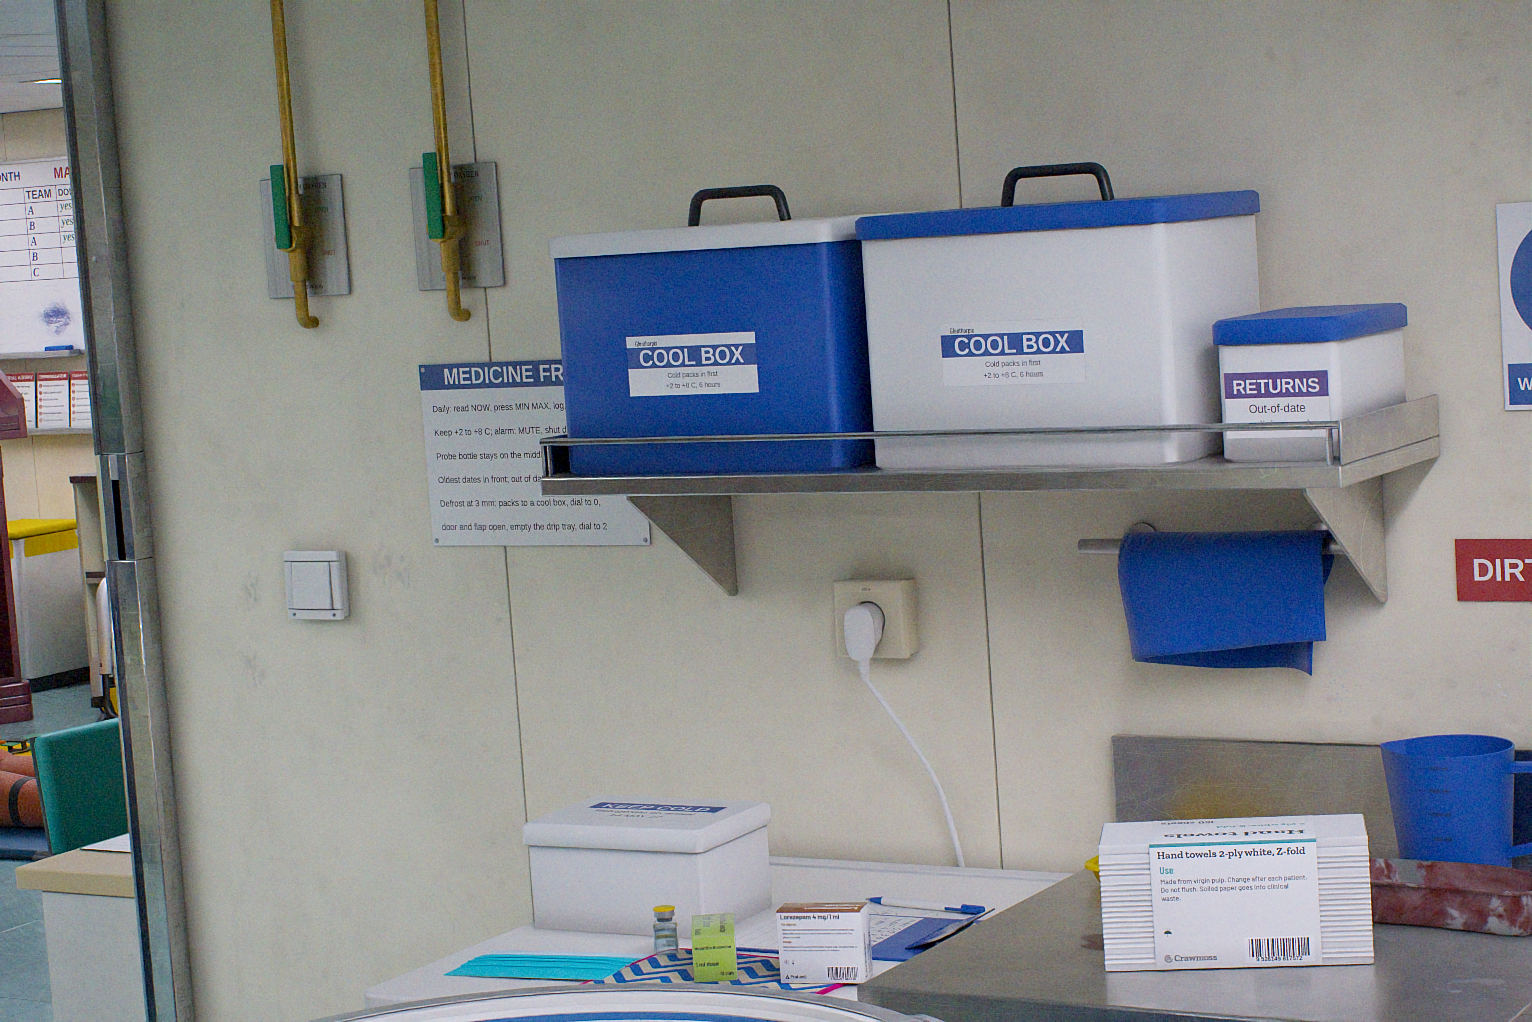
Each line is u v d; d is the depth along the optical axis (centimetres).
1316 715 312.2
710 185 340.3
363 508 370.0
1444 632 304.4
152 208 380.8
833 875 334.8
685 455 316.5
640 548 350.8
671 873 310.6
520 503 358.0
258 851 384.9
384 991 298.0
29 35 713.5
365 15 361.0
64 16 379.4
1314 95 304.4
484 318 357.8
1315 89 304.3
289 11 366.5
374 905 376.6
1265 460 287.8
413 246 361.6
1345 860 270.6
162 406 383.9
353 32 362.2
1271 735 314.9
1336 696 310.9
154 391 384.2
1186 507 316.6
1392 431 290.6
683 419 316.1
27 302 1133.0
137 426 384.8
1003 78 321.0
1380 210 302.5
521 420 356.5
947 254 298.8
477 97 354.5
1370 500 302.7
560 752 359.8
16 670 1045.8
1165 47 311.6
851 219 309.7
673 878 310.5
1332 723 311.5
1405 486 304.6
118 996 414.2
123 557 386.6
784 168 335.4
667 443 317.4
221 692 384.7
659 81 342.0
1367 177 302.7
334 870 379.1
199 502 382.8
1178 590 308.9
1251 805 315.0
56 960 419.1
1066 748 326.8
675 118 341.5
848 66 330.0
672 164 342.5
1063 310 293.2
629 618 352.7
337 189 365.4
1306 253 306.8
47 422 1131.5
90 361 383.5
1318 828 274.3
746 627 345.0
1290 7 304.5
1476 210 297.7
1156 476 288.4
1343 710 310.7
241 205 373.7
